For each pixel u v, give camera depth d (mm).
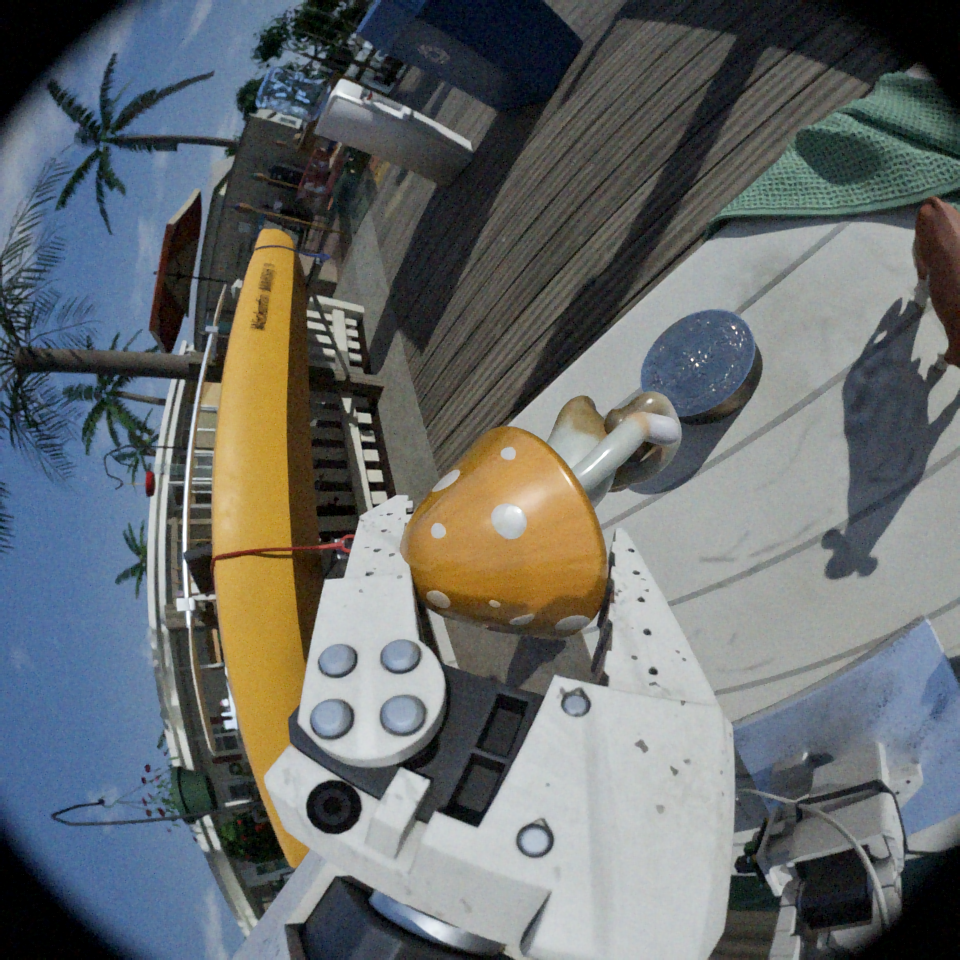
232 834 2694
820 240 148
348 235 3112
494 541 77
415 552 81
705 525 235
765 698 182
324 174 5338
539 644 355
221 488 627
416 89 2232
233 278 6672
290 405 827
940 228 55
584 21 771
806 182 140
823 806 82
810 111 344
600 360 308
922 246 71
